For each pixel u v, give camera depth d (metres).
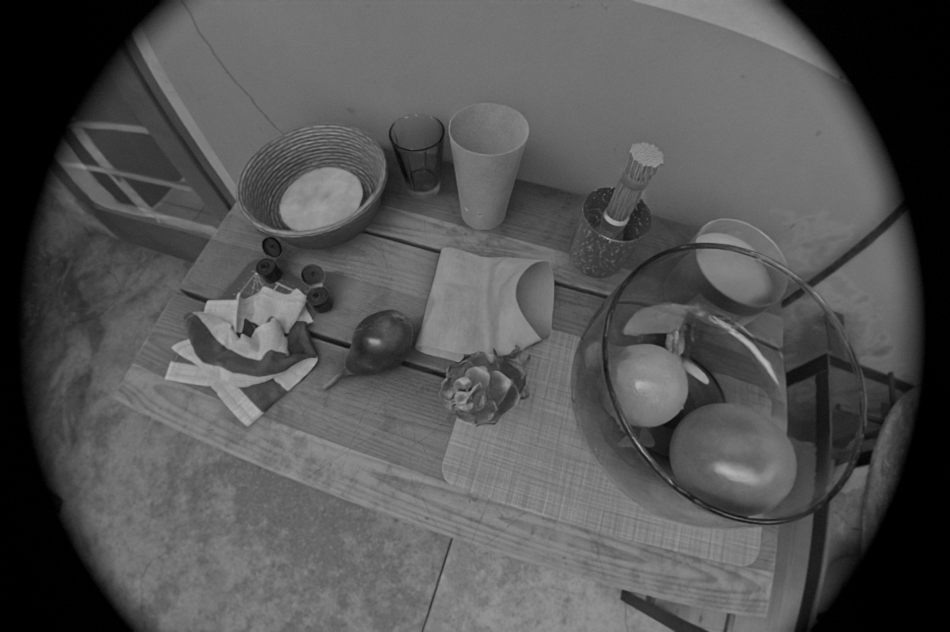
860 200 0.430
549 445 0.434
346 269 0.526
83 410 1.194
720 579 0.378
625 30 0.372
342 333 0.488
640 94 0.430
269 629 0.967
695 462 0.315
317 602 1.003
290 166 0.578
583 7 0.365
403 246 0.542
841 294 0.584
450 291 0.492
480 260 0.529
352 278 0.520
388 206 0.571
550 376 0.467
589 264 0.500
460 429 0.440
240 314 0.485
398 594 1.019
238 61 0.542
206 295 0.507
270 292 0.490
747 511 0.293
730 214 0.535
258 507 1.100
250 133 0.687
